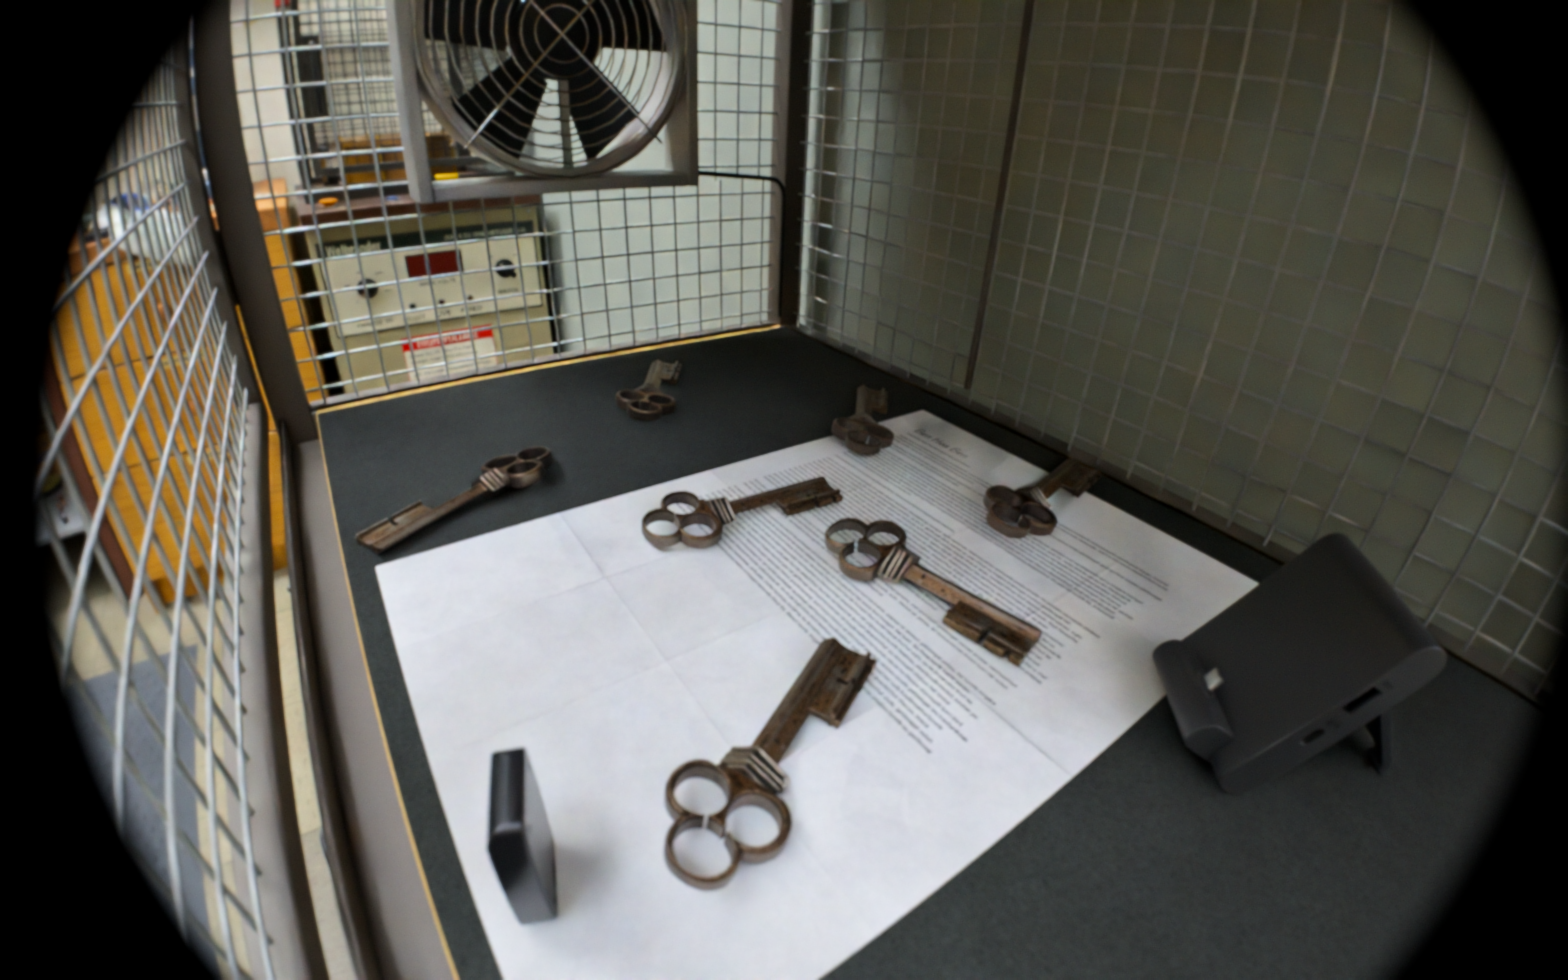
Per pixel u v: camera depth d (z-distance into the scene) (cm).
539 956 19.3
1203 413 48.0
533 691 28.7
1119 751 27.5
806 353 68.9
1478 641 36.1
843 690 28.9
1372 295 34.8
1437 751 27.0
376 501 40.9
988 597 36.0
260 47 143.0
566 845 22.7
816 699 28.4
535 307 156.0
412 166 49.3
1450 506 36.2
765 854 22.0
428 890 21.7
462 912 20.3
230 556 32.6
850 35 64.9
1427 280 32.1
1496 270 31.0
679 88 58.3
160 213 30.2
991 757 27.1
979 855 23.3
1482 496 34.6
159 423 114.2
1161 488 48.8
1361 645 22.9
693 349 68.2
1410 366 36.4
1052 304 55.8
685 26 56.0
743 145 84.6
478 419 51.7
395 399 54.3
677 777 23.7
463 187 51.6
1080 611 35.4
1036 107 51.7
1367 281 37.1
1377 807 24.7
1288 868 22.6
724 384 60.5
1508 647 34.5
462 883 21.1
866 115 66.5
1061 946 20.4
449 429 50.0
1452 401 34.9
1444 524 36.7
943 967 19.8
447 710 27.4
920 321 68.5
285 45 42.4
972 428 55.0
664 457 47.9
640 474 45.6
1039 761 26.9
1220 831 24.1
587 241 136.6
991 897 21.9
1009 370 61.2
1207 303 45.6
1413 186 33.5
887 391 61.0
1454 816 23.8
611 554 37.6
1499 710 28.9
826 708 28.0
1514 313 30.8
